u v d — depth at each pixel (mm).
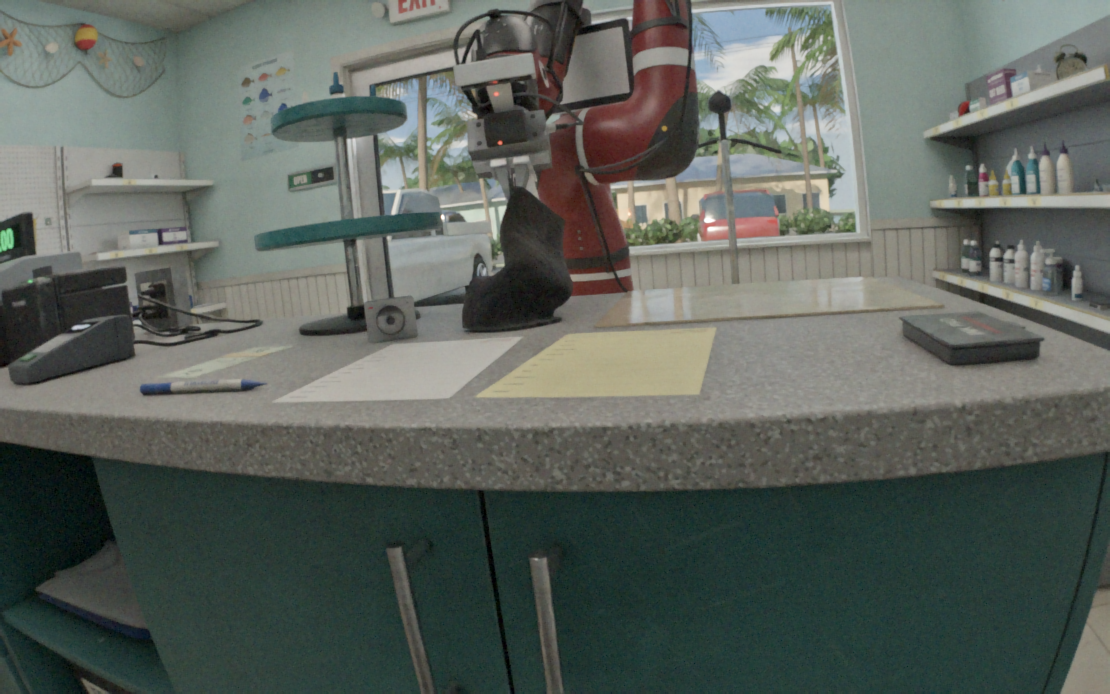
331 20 2959
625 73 1070
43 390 542
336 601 437
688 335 529
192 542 470
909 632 336
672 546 364
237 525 450
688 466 313
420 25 2854
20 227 884
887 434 285
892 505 328
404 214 735
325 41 2986
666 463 315
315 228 691
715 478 310
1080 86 1119
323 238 694
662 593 371
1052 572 305
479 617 407
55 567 860
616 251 1129
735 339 494
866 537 335
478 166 741
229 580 466
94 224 2659
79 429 433
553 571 356
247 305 3362
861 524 334
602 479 325
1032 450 266
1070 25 1408
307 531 431
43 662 773
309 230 691
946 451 278
